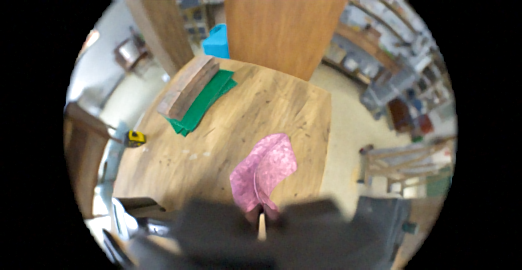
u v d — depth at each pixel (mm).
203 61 232
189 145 237
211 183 210
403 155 474
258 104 291
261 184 161
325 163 242
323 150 254
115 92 1160
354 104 1285
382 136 1125
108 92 1014
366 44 764
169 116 180
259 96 302
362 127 1140
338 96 1299
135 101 1074
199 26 1277
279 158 215
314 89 333
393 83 716
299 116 286
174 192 190
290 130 269
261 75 338
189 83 205
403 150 433
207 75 257
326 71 1509
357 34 736
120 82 1289
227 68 345
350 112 1211
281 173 214
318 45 323
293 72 489
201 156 230
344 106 1239
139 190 171
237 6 265
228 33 393
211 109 277
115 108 1001
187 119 238
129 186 166
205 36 1618
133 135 178
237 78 326
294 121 279
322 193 827
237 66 351
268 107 290
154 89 1167
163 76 1250
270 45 403
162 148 226
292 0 204
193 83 219
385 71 1100
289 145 225
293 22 280
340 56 1273
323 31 265
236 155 237
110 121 893
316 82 1353
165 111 171
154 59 1535
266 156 203
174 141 236
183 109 232
